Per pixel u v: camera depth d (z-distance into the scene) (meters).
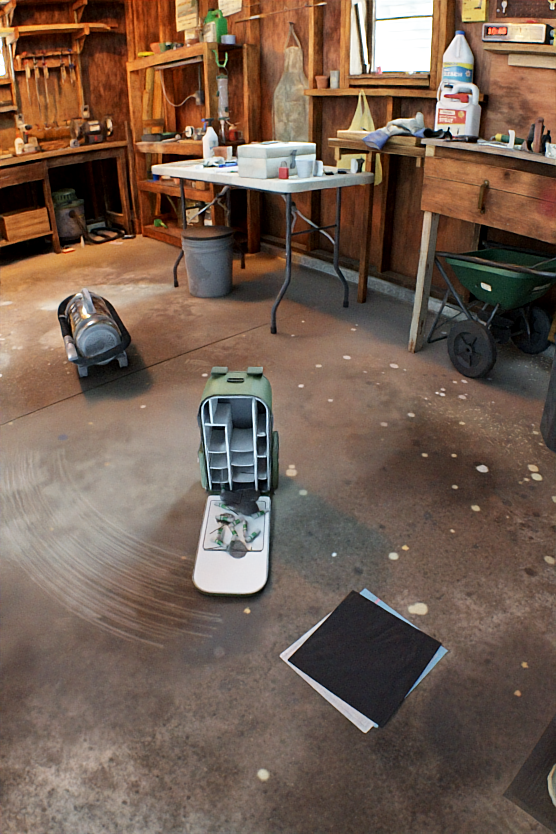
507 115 1.918
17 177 3.329
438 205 1.808
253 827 0.730
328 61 2.618
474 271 1.905
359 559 1.266
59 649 1.034
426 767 0.810
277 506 1.438
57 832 0.697
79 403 1.915
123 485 1.516
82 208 4.012
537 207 1.505
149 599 1.164
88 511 1.418
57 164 3.500
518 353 2.240
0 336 2.494
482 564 1.229
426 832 0.704
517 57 1.726
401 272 2.883
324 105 2.790
